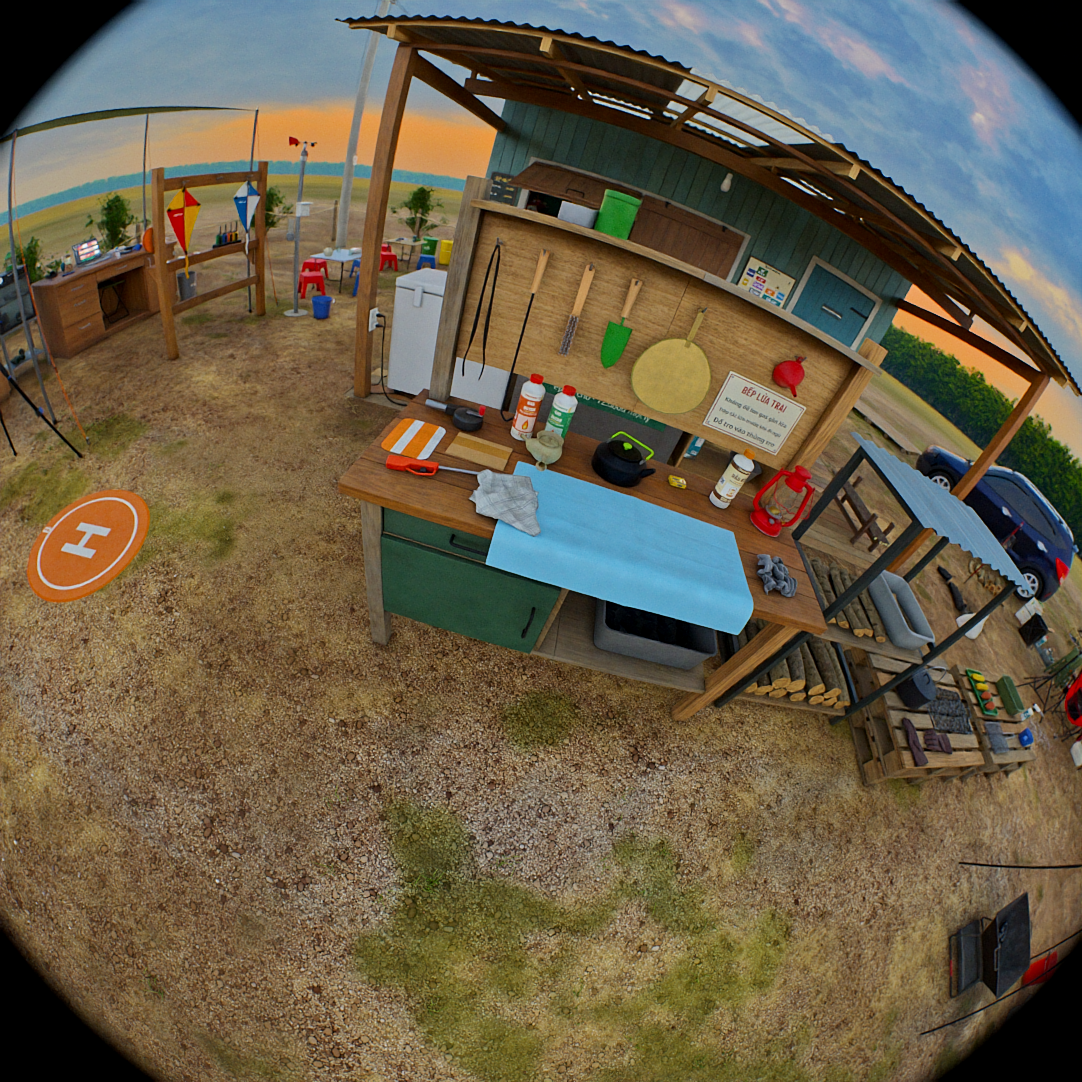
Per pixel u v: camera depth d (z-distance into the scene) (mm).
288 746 1172
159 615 1285
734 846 1297
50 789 648
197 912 675
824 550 3111
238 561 1597
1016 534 4424
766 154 2215
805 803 1479
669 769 1496
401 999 714
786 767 1604
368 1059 532
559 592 1168
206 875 771
